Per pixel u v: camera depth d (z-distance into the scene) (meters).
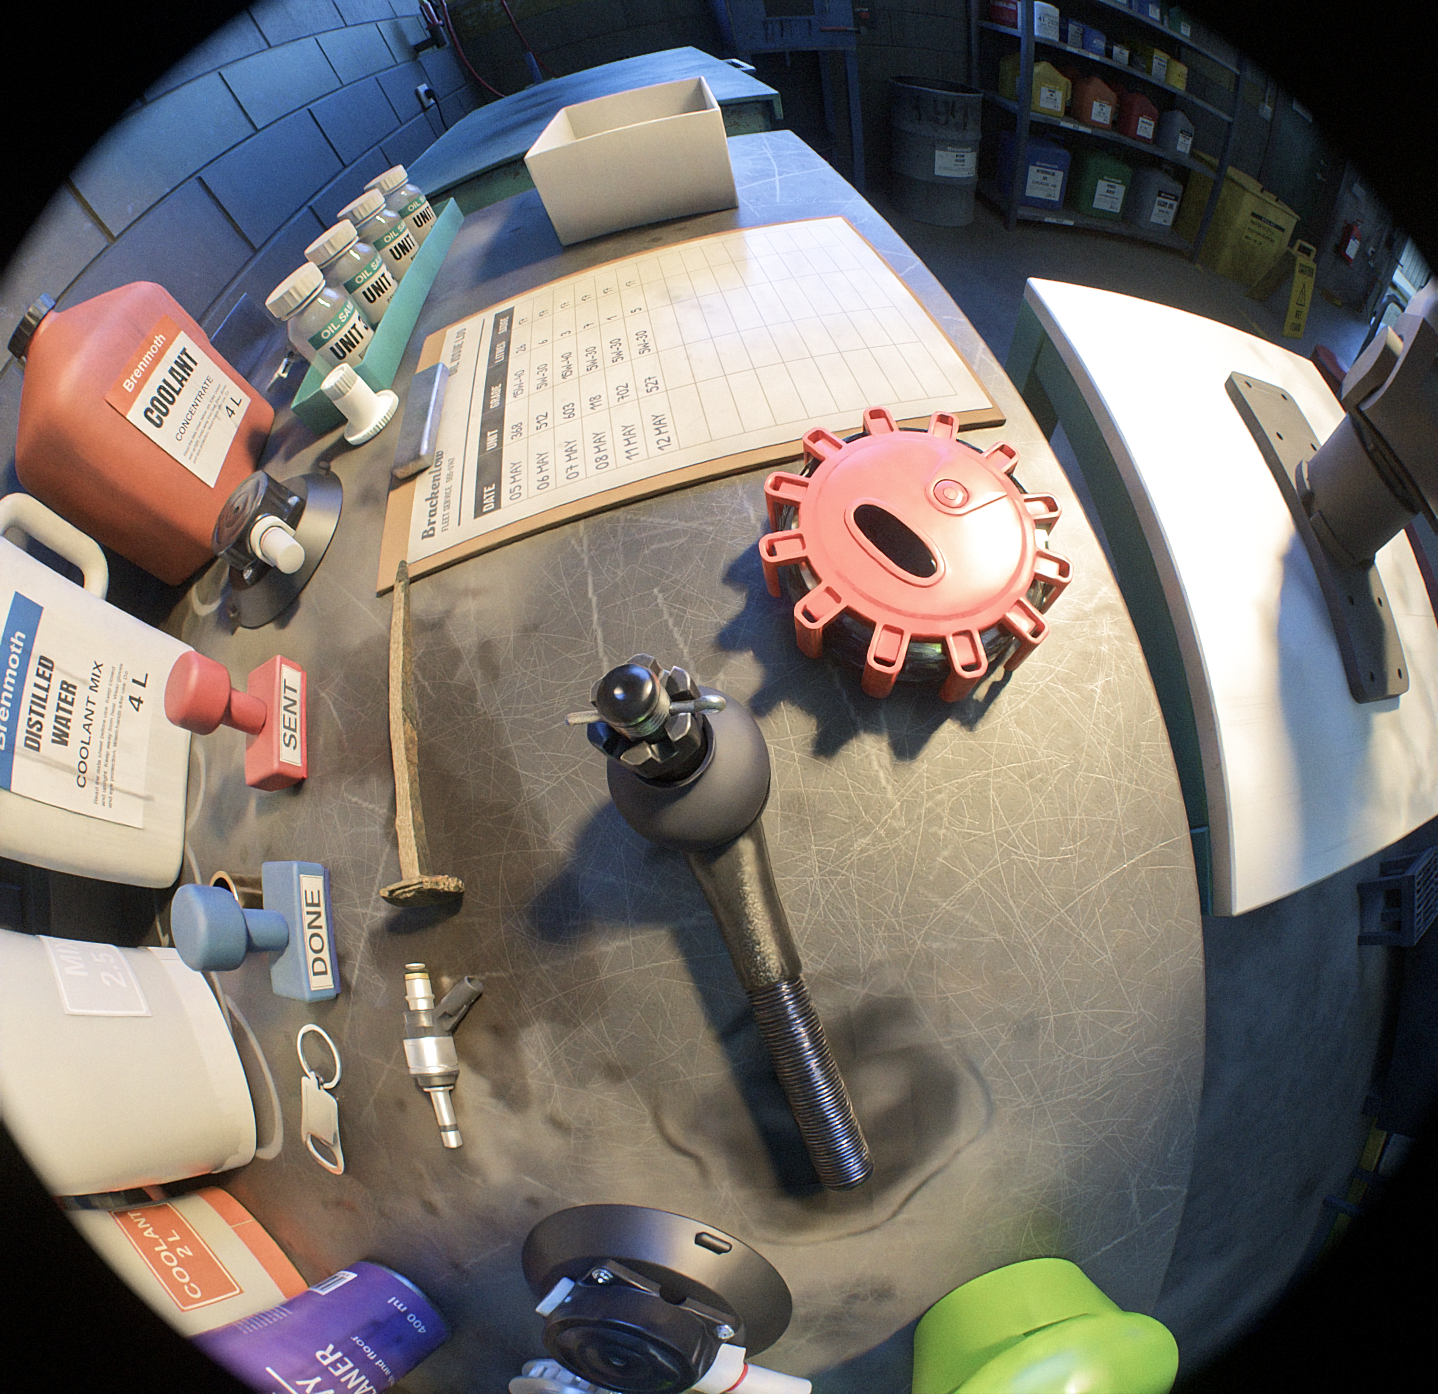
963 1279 0.112
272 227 0.401
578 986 0.176
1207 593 0.164
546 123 0.451
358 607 0.244
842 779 0.182
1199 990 0.132
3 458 0.112
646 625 0.211
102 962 0.131
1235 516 0.170
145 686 0.211
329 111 0.396
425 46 0.551
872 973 0.162
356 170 0.548
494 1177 0.154
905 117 1.154
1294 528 0.161
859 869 0.173
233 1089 0.163
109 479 0.179
